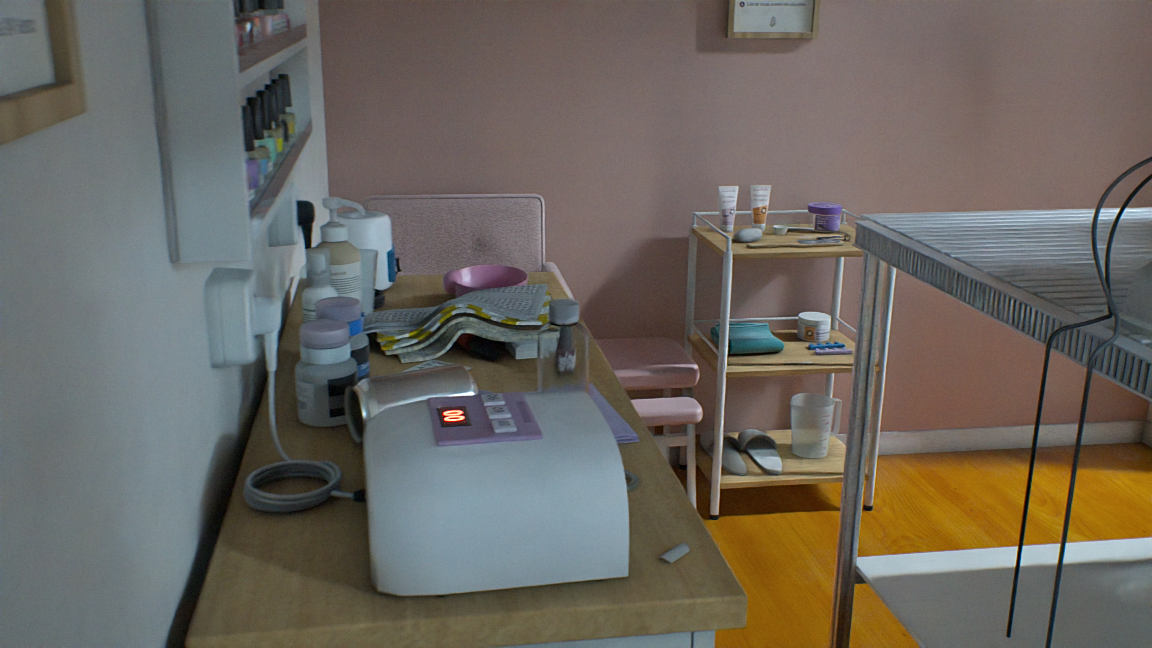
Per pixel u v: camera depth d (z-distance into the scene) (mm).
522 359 1347
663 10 2807
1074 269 1600
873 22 2904
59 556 542
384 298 1566
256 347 1008
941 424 3282
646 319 3038
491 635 796
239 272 1009
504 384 1259
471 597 814
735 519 2851
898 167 3030
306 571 848
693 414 2556
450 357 1351
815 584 2542
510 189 2875
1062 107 3057
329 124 2755
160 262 790
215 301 964
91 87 627
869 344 2042
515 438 847
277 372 1289
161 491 770
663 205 2953
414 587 806
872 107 2969
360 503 961
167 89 786
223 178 809
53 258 547
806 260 3064
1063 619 1992
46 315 533
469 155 2833
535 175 2875
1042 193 3121
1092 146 3104
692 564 866
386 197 2774
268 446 1079
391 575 806
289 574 843
